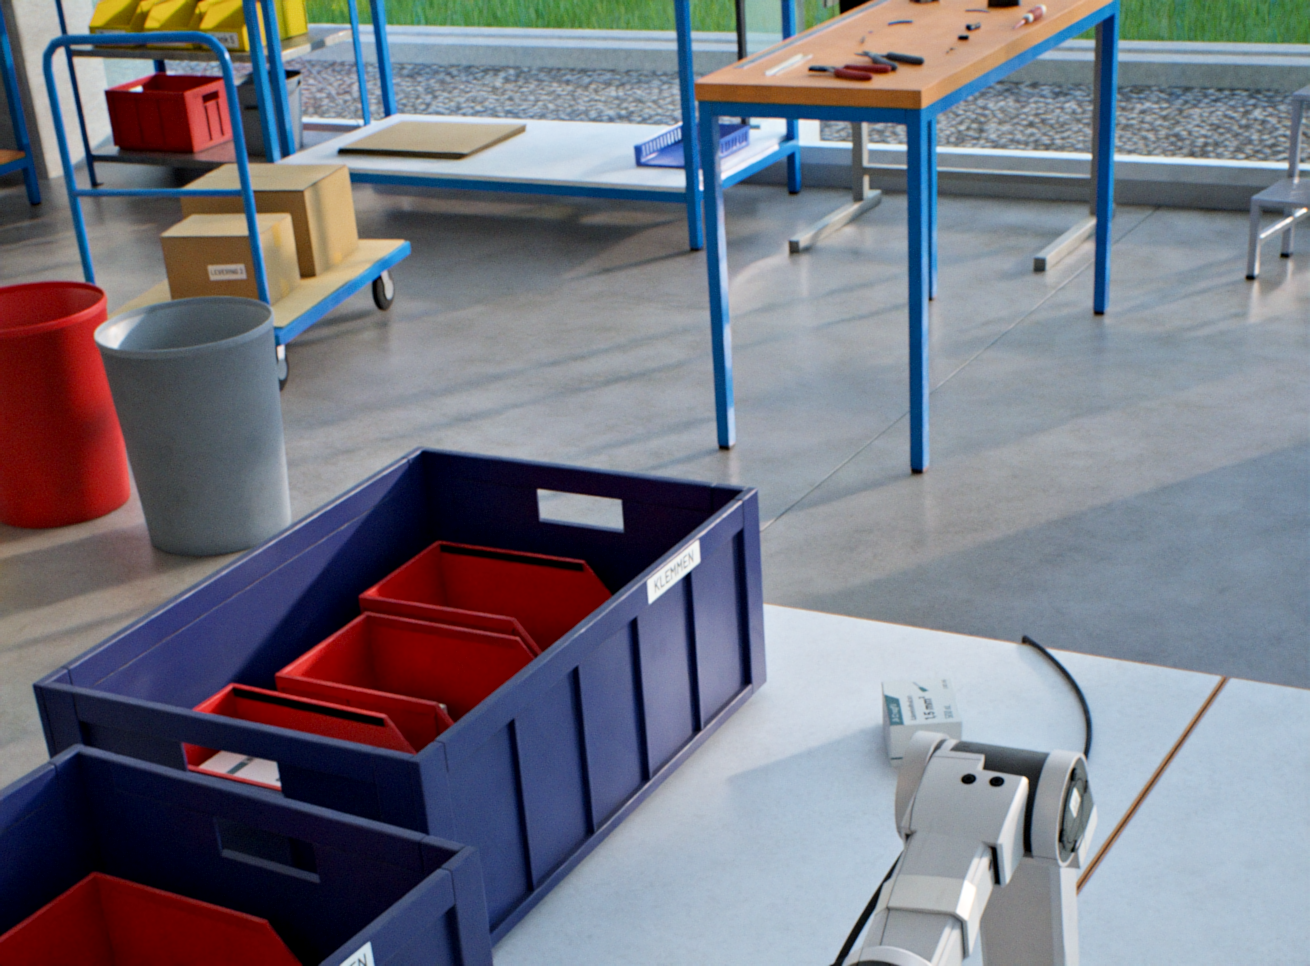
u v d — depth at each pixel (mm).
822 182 7411
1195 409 5249
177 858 1723
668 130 7162
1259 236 6056
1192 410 5245
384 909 1615
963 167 7132
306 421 5702
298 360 6171
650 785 2020
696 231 6789
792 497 4964
